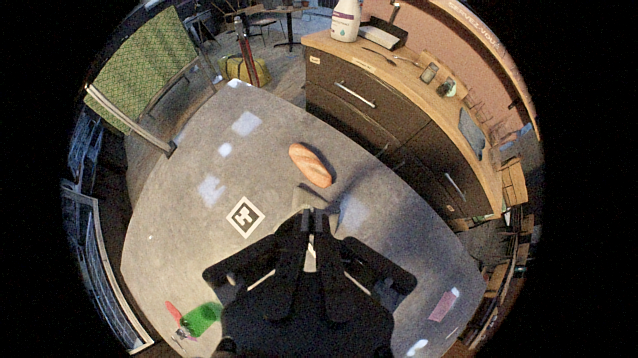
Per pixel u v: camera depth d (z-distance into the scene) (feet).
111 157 2.847
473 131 0.805
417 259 1.038
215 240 1.116
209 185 1.242
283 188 1.230
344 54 1.056
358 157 1.294
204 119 1.451
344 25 0.868
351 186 1.228
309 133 1.358
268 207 1.191
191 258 1.061
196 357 0.605
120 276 1.103
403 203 1.182
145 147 4.342
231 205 1.196
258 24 4.440
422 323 0.793
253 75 3.258
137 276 0.899
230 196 1.216
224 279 0.209
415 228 1.118
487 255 2.702
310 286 0.205
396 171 1.988
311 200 1.155
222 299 0.178
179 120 4.557
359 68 1.128
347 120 1.945
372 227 1.138
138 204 1.185
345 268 0.304
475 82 0.686
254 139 1.352
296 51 5.498
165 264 1.017
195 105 4.713
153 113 4.943
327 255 0.250
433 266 0.998
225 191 1.227
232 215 1.173
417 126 1.165
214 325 0.865
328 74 1.453
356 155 1.299
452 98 0.944
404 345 0.715
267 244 0.296
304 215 0.420
